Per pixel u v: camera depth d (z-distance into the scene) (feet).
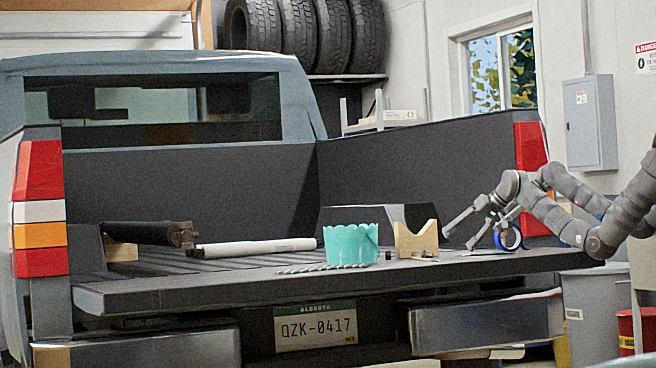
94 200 18.474
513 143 13.905
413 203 15.933
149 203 18.811
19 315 11.646
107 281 11.863
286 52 29.502
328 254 12.272
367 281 11.204
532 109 14.001
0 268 12.895
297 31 29.353
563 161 23.573
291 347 12.744
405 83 30.223
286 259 13.900
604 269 20.487
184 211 19.027
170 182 18.953
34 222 11.731
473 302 13.213
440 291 28.638
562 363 22.219
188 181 19.069
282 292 10.871
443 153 15.602
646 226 11.774
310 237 19.852
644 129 21.063
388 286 11.288
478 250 13.352
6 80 18.268
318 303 12.890
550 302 13.636
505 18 25.304
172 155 18.980
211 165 19.226
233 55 19.688
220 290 10.644
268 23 29.080
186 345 11.920
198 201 19.123
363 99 32.806
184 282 11.054
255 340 12.598
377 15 30.243
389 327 13.209
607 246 10.656
